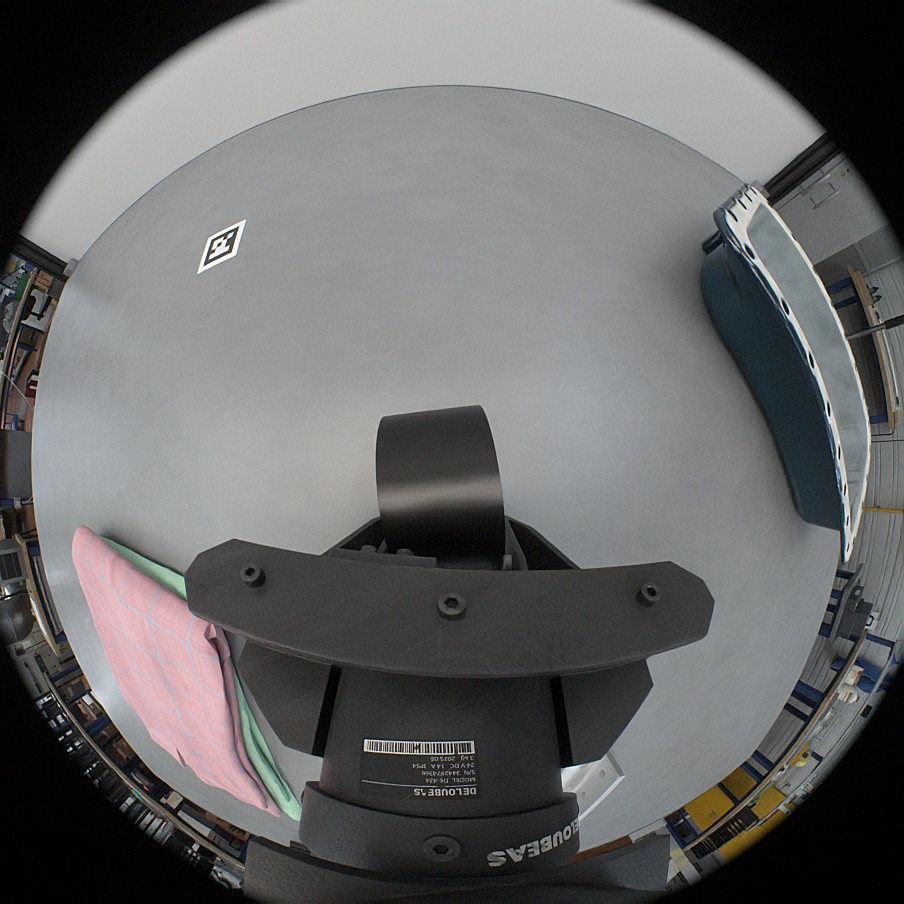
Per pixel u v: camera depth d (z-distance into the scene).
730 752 0.157
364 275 0.155
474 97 0.167
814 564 0.169
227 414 0.148
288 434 0.150
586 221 0.163
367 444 0.152
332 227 0.155
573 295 0.160
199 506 0.146
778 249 0.115
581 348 0.158
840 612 0.406
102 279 0.141
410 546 0.089
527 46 0.091
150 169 0.110
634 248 0.164
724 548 0.160
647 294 0.163
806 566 0.167
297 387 0.151
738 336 0.139
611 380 0.159
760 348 0.126
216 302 0.150
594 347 0.159
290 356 0.151
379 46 0.087
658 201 0.169
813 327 0.127
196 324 0.149
